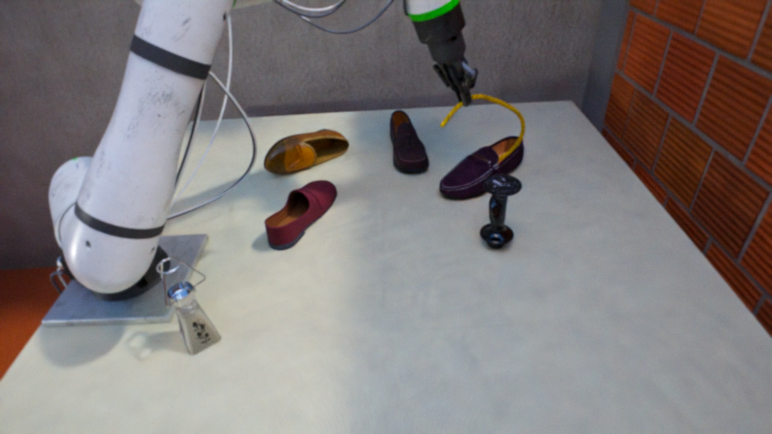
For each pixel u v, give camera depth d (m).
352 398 0.709
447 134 1.407
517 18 1.614
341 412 0.691
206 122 1.571
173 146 0.655
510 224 1.037
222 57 1.639
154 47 0.585
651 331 0.780
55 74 1.636
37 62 1.607
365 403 0.701
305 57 1.656
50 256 2.121
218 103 1.738
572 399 0.688
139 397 0.725
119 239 0.649
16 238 2.050
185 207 1.157
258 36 1.604
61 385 0.748
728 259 1.109
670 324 0.789
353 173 1.249
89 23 1.543
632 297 0.844
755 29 0.968
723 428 0.636
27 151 1.805
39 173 1.865
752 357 0.725
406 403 0.698
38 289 2.034
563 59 1.708
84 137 1.785
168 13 0.575
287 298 0.887
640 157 1.461
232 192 1.202
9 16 1.512
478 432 0.655
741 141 1.041
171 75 0.603
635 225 1.012
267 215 1.111
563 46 1.680
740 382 0.691
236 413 0.697
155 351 0.798
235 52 1.631
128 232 0.651
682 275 0.882
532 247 0.971
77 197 0.655
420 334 0.802
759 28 0.963
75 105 1.708
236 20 1.569
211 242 1.038
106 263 0.655
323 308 0.862
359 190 1.180
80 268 0.653
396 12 1.583
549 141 1.341
